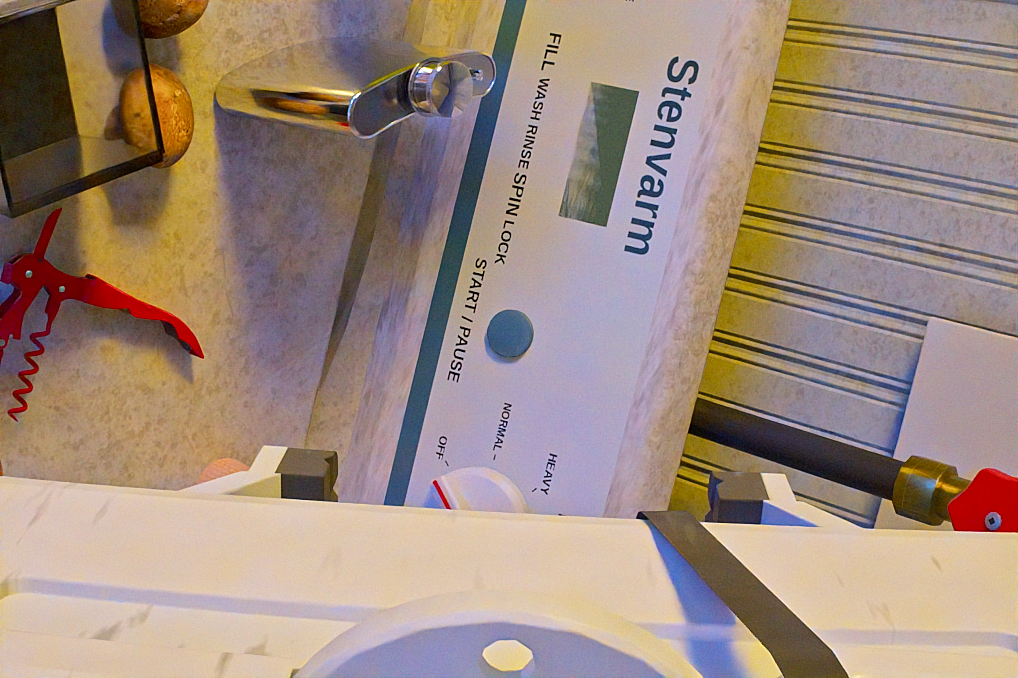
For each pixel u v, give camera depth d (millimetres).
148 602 186
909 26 802
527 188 751
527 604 159
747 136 729
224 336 707
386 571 196
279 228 717
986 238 758
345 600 187
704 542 203
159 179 656
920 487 690
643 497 733
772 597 176
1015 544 213
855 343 808
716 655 182
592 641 157
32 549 194
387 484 779
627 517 731
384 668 158
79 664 163
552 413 744
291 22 691
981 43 770
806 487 819
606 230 735
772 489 258
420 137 782
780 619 167
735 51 714
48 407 638
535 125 750
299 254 731
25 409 616
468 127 766
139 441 682
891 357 791
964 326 742
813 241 834
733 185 729
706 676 176
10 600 184
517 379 751
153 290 668
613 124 735
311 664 163
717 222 726
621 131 733
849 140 823
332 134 728
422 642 157
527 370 749
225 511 212
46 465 644
